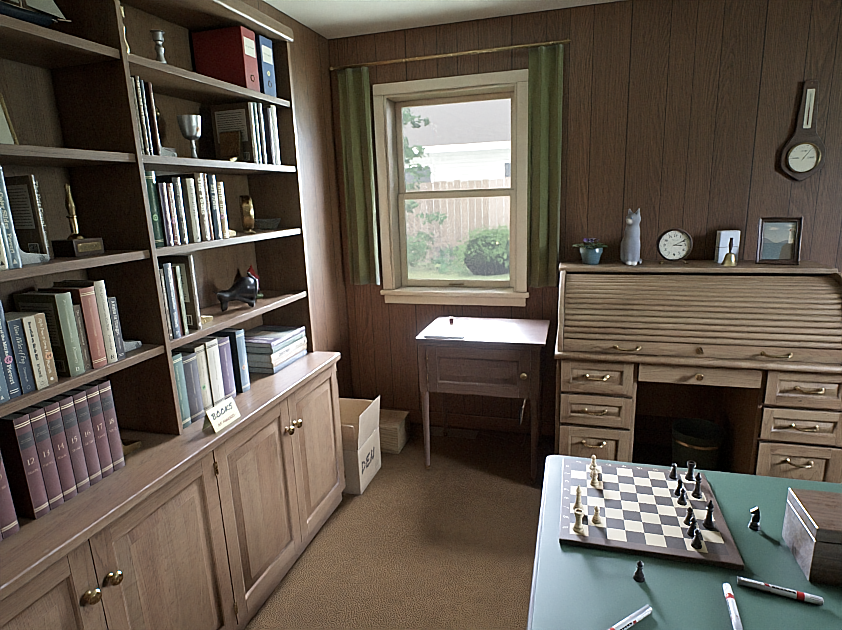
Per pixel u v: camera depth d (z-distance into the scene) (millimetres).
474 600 1948
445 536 2321
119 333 1427
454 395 3372
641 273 2850
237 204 2290
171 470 1424
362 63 2989
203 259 2090
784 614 964
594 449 2495
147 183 1515
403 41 2962
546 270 2975
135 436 1635
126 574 1315
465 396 3351
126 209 1491
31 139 1412
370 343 3460
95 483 1363
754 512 1201
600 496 1338
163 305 1549
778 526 1213
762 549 1139
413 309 3317
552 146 2807
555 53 2706
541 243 2925
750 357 2222
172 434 1639
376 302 3380
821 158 2507
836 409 2172
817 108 2467
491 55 2846
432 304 3273
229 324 1864
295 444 2106
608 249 2902
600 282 2530
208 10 1779
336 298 3298
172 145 1910
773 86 2515
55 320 1268
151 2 1687
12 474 1201
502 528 2361
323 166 3076
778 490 1356
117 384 1657
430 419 3448
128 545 1315
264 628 1854
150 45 1796
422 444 3188
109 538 1256
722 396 2782
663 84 2645
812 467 2235
